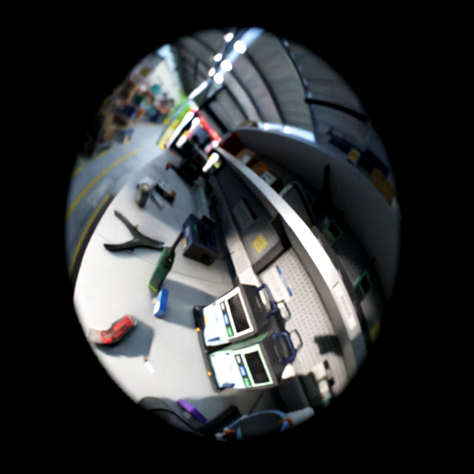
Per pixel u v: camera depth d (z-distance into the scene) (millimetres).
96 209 459
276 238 572
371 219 138
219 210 930
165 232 395
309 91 680
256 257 615
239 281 585
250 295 247
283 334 193
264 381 115
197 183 1112
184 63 1367
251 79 1397
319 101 550
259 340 186
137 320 142
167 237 392
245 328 200
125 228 228
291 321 369
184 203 654
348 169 177
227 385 137
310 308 337
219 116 5939
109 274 126
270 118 2428
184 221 554
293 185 333
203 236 481
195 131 5838
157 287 222
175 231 453
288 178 637
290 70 550
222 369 179
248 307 215
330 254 205
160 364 115
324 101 481
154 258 291
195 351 211
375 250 135
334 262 191
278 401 180
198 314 293
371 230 149
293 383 178
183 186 775
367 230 175
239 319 217
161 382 79
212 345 239
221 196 994
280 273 491
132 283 182
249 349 173
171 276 315
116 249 173
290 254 492
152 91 1575
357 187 170
